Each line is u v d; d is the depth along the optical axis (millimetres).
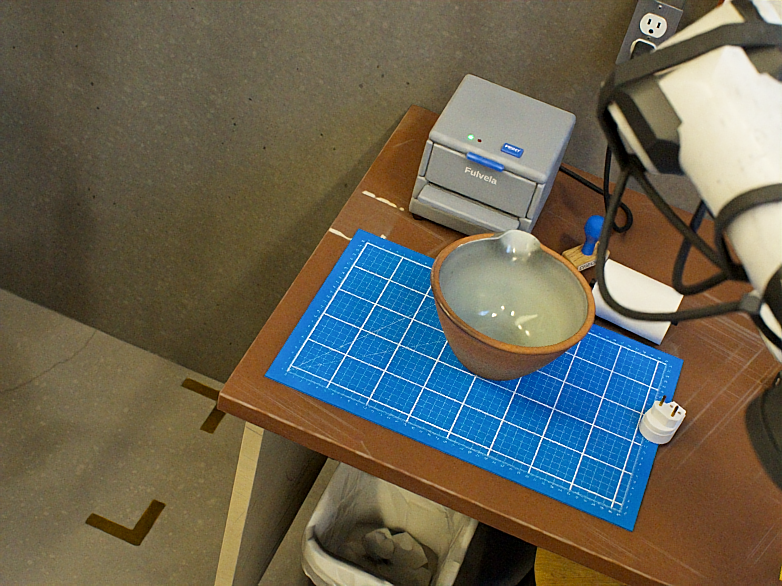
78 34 2177
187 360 2562
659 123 926
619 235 1904
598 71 1897
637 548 1515
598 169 1994
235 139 2197
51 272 2544
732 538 1553
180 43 2118
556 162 1786
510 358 1563
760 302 861
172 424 2465
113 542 2263
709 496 1591
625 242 1896
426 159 1775
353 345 1645
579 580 1821
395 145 1948
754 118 881
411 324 1691
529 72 1936
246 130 2177
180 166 2273
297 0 1997
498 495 1528
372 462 1533
